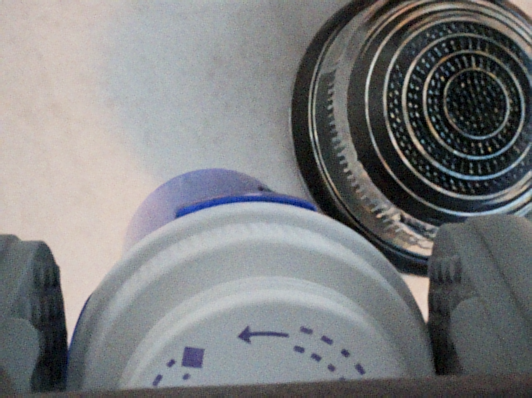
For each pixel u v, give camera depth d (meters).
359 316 0.107
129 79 0.271
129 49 0.273
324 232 0.118
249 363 0.102
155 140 0.271
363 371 0.104
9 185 0.258
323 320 0.103
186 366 0.102
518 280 0.102
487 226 0.113
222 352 0.102
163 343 0.102
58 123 0.264
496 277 0.103
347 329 0.103
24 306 0.105
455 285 0.112
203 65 0.278
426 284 0.287
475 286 0.102
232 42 0.281
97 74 0.269
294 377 0.103
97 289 0.118
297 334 0.103
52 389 0.120
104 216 0.264
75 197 0.263
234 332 0.102
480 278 0.103
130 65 0.272
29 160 0.261
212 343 0.102
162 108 0.273
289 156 0.281
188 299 0.109
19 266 0.109
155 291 0.109
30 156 0.261
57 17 0.268
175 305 0.109
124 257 0.118
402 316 0.112
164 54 0.275
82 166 0.264
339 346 0.103
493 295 0.100
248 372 0.103
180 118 0.274
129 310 0.109
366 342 0.104
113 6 0.273
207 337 0.102
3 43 0.263
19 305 0.105
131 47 0.273
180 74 0.276
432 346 0.128
